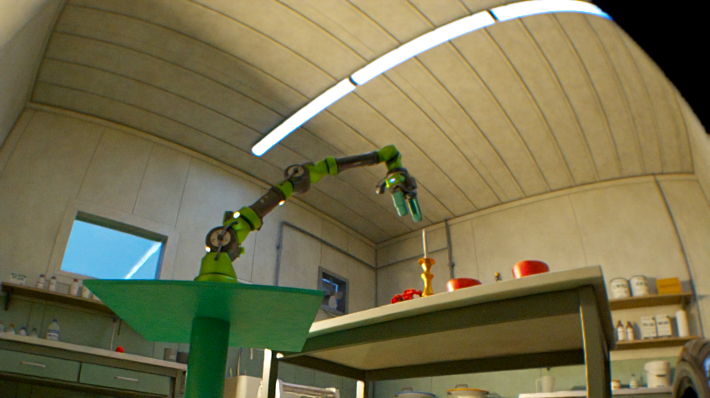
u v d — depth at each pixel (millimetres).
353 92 2224
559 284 627
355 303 4348
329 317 4065
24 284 2207
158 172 2851
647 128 1258
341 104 2380
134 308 880
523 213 3071
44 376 1853
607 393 908
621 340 2171
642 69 616
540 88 1603
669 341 1776
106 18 1346
